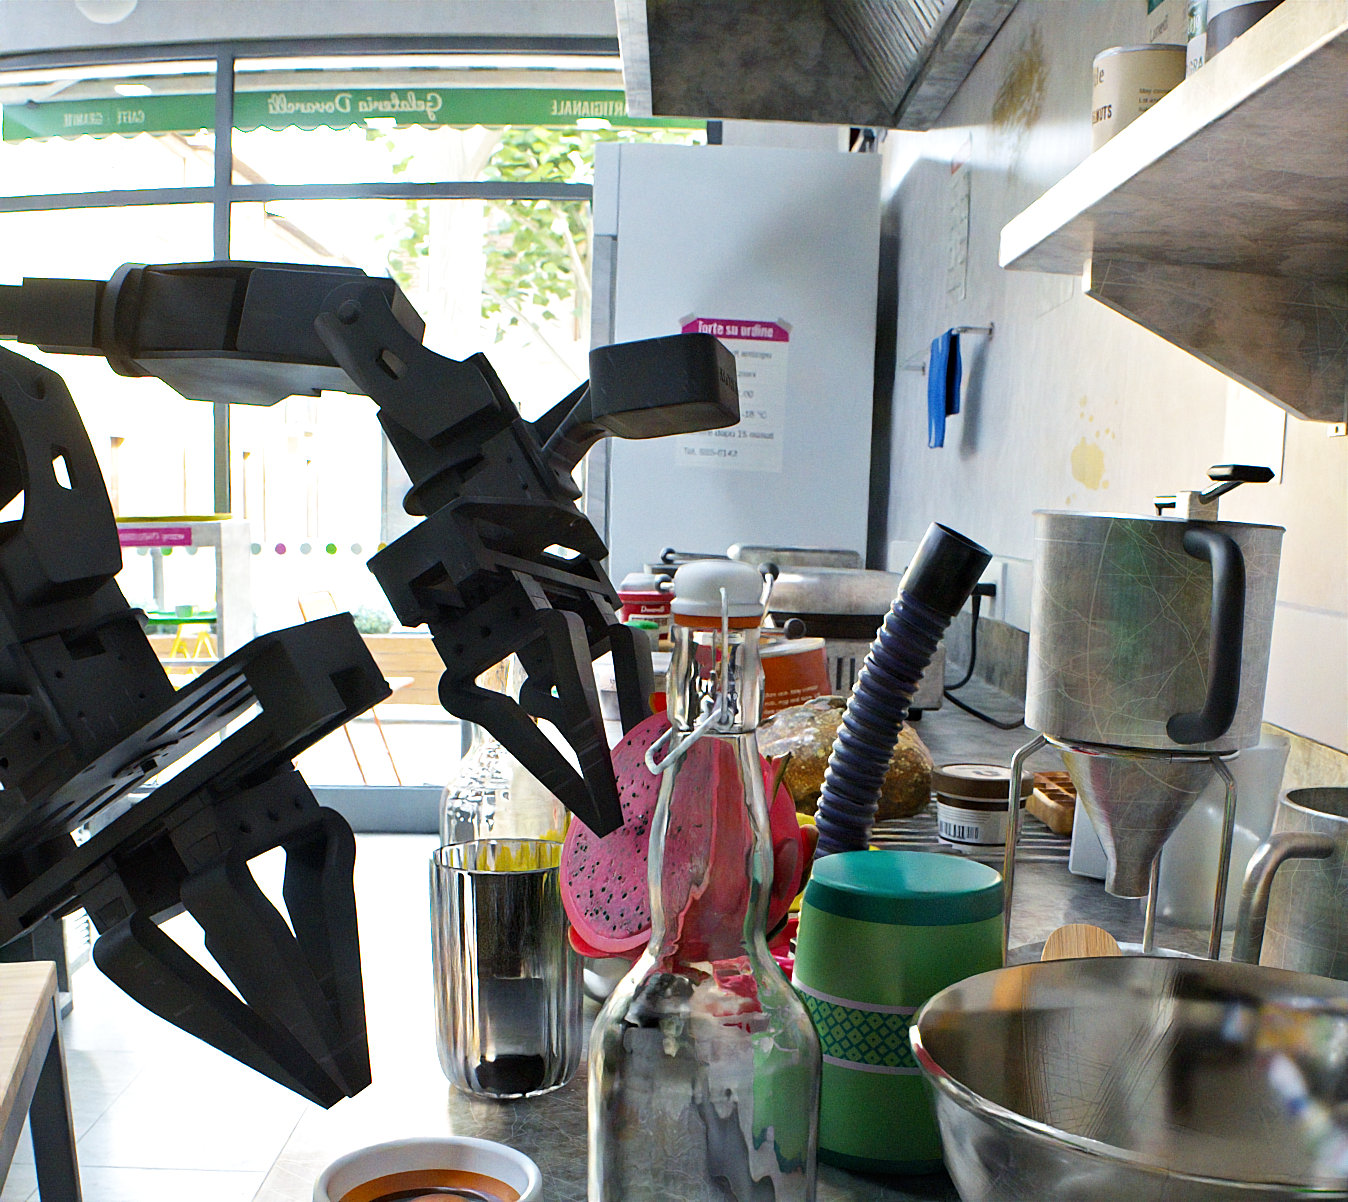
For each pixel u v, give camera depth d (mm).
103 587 401
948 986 522
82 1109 2884
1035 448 2117
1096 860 1071
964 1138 439
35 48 4524
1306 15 548
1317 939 634
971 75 2546
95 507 389
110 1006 3484
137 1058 3166
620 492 3518
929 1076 448
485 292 22115
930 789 1173
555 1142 607
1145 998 569
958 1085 433
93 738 379
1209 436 1408
